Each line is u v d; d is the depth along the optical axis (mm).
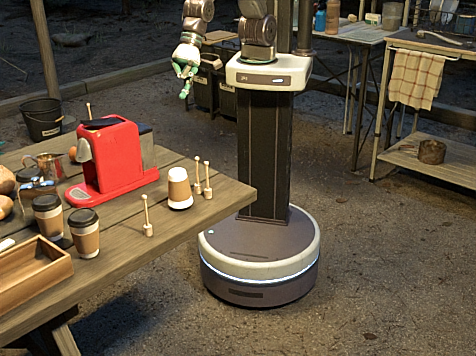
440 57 2388
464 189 2904
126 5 7143
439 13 2765
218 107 3939
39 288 1039
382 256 2360
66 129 3738
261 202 2147
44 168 1438
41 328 1152
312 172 3104
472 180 2636
